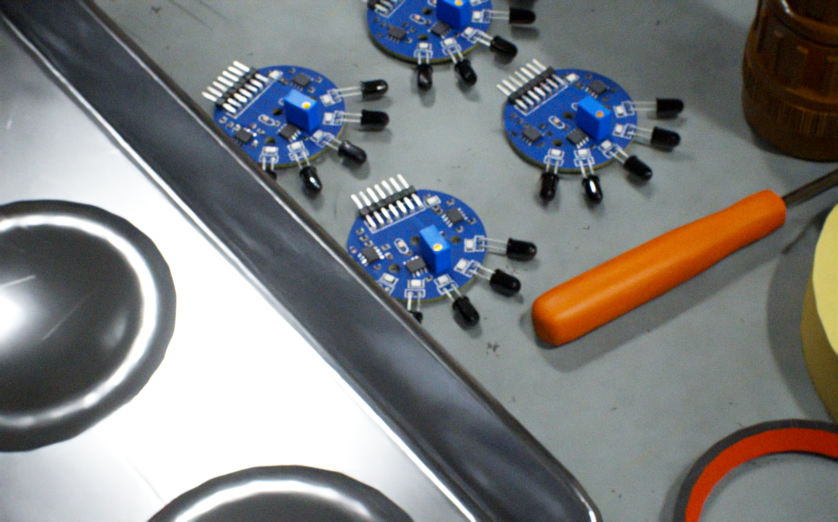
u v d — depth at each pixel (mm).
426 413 442
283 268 472
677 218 508
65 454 453
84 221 498
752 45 511
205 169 484
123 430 457
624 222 508
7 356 472
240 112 534
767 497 452
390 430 454
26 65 537
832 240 472
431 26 553
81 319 479
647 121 531
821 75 492
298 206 457
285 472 447
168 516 440
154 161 508
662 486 455
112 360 469
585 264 499
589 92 534
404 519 438
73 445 455
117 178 509
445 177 520
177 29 560
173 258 491
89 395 462
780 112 508
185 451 453
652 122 531
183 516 440
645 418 468
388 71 547
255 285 484
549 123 528
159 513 441
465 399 424
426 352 429
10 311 481
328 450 452
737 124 529
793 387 472
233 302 481
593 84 534
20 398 464
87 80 522
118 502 444
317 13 563
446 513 440
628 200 513
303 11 564
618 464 460
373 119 527
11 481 449
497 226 509
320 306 464
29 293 484
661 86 540
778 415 467
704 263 489
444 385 429
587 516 400
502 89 534
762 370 476
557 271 498
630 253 485
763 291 492
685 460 460
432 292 492
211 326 476
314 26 559
